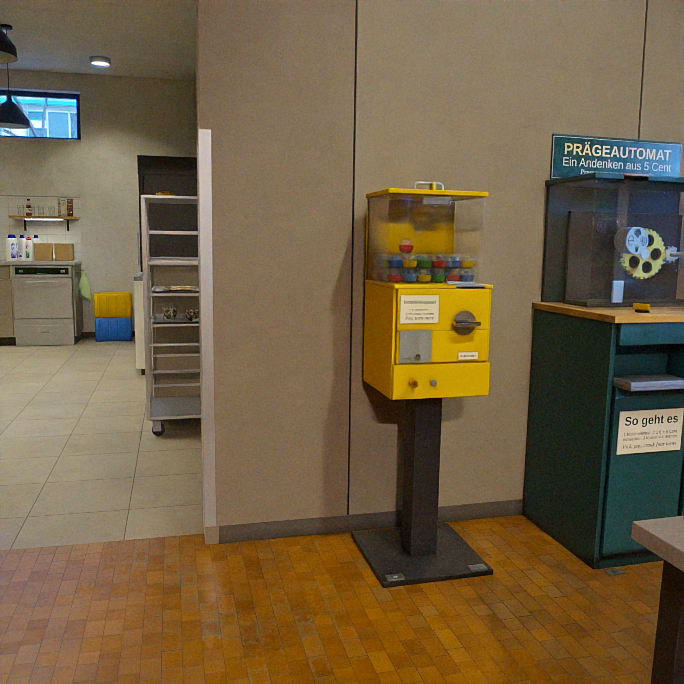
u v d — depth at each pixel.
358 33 2.319
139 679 1.674
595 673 1.722
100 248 7.634
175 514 2.716
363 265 2.444
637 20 2.577
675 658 0.845
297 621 1.953
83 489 2.971
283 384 2.434
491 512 2.725
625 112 2.621
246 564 2.300
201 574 2.223
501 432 2.688
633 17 2.571
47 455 3.436
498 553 2.409
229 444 2.416
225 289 2.332
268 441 2.451
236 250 2.322
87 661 1.741
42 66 7.018
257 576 2.217
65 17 5.473
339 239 2.408
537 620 1.972
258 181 2.307
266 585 2.159
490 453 2.689
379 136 2.390
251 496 2.465
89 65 6.975
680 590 0.835
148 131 7.581
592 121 2.591
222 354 2.362
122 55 6.596
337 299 2.438
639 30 2.586
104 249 7.647
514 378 2.667
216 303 2.332
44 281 6.942
